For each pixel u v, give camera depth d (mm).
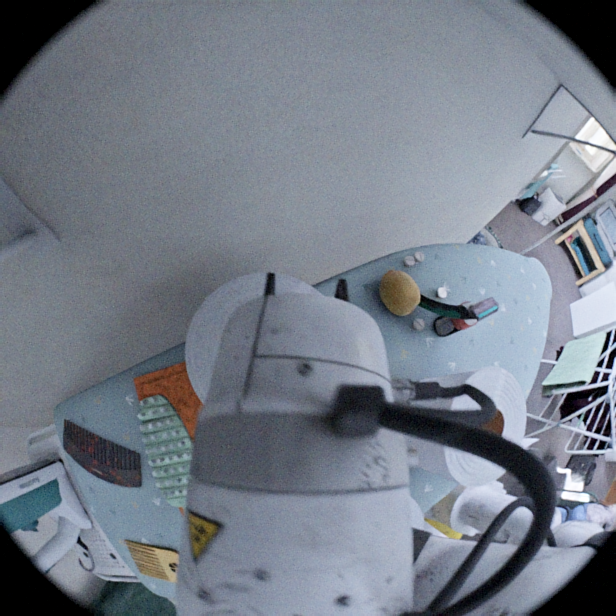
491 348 326
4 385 143
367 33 75
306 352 86
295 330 92
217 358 98
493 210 525
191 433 250
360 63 96
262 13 52
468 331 330
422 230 424
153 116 80
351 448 57
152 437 225
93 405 241
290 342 89
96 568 144
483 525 239
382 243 394
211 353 172
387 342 312
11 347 122
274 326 94
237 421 61
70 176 75
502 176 335
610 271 1135
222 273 253
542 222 1721
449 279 353
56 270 115
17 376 156
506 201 503
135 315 230
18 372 153
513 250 1551
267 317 97
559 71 56
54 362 196
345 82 108
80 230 108
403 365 305
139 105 70
